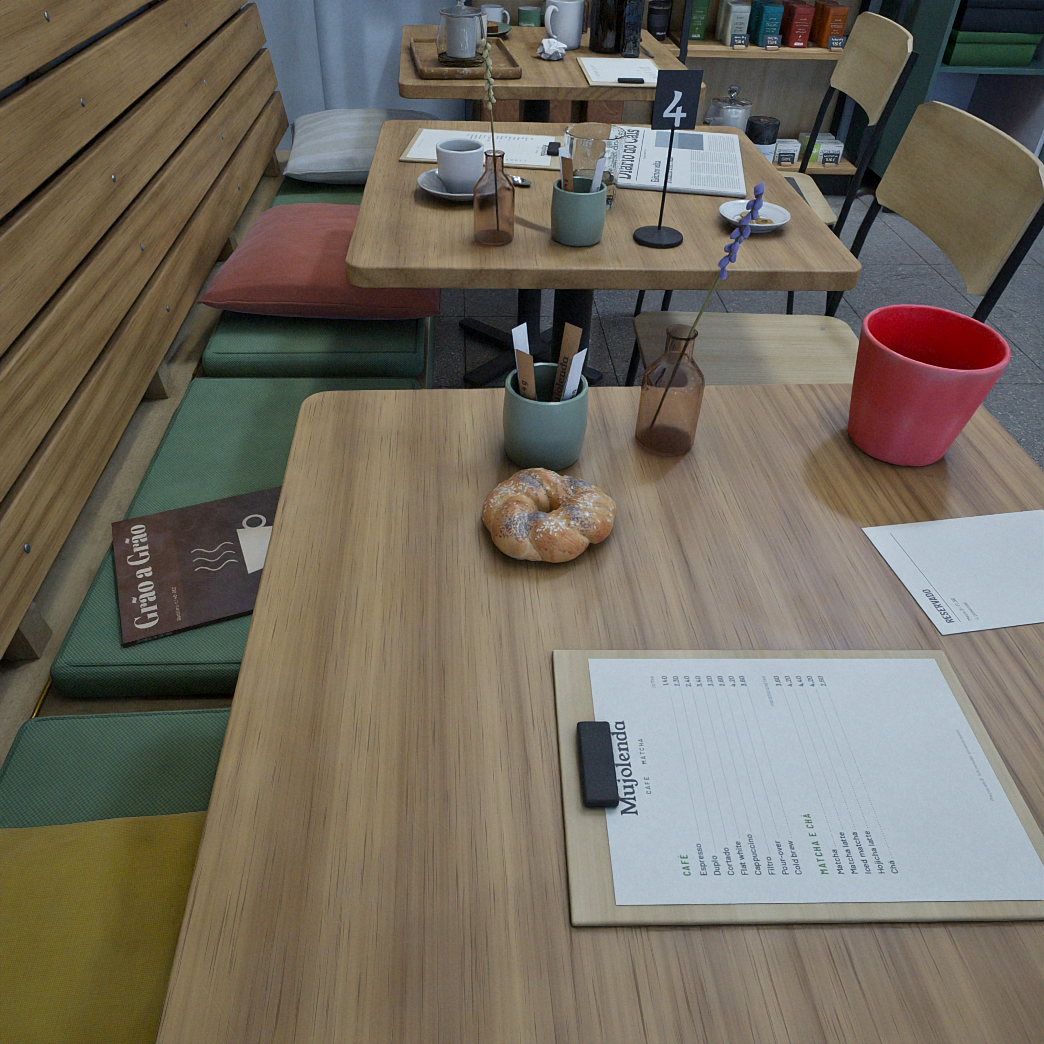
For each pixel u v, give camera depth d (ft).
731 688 1.593
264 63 6.564
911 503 2.077
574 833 1.355
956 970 1.222
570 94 5.308
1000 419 6.995
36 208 3.102
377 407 2.337
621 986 1.191
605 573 1.848
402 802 1.403
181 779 2.496
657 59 5.958
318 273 4.557
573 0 6.088
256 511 3.430
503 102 10.307
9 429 2.776
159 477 3.618
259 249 4.665
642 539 1.940
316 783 1.425
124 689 2.858
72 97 3.472
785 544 1.942
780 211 3.516
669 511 2.022
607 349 7.715
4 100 3.045
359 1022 1.145
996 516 2.044
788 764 1.467
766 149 6.028
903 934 1.260
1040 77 10.099
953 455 2.244
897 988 1.201
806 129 11.607
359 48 10.681
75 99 3.495
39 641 3.045
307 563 1.842
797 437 2.287
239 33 5.987
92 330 3.398
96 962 1.726
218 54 5.453
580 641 1.692
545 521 1.831
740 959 1.225
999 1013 1.179
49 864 1.931
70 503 3.083
